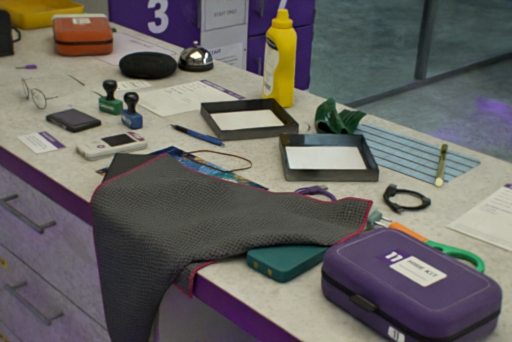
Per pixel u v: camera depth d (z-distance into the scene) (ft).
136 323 3.564
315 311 2.983
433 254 3.029
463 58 17.487
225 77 5.679
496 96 15.070
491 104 14.623
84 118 4.683
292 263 3.183
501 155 12.347
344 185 4.041
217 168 4.147
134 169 3.953
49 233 4.215
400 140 4.642
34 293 4.599
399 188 4.032
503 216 3.780
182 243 3.340
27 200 4.311
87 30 5.966
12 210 4.211
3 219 4.644
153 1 7.978
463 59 17.412
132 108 4.651
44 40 6.393
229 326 4.093
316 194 3.930
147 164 4.011
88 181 3.972
